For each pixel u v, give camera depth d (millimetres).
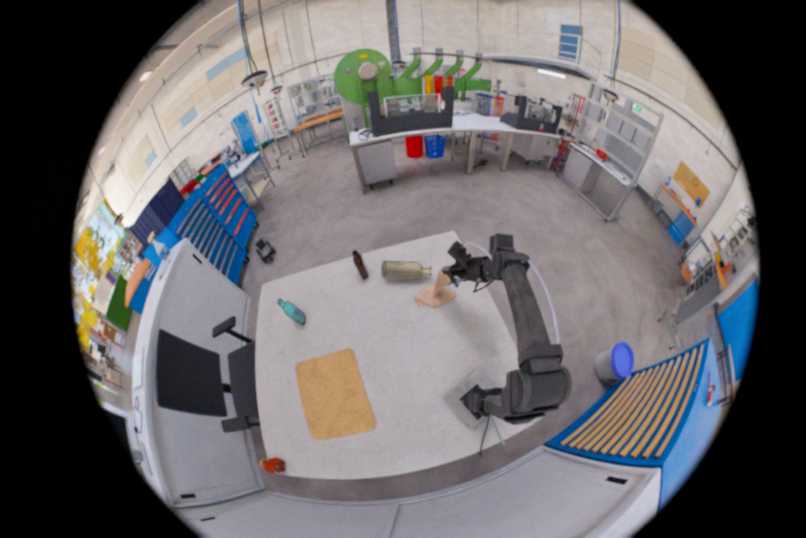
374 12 2892
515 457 796
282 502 442
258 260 1924
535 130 2175
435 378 595
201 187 1103
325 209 2353
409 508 564
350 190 2570
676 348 710
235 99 3737
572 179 2500
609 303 1356
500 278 424
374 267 872
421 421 511
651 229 2010
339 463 411
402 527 376
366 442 467
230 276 1510
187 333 684
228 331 783
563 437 756
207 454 335
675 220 1705
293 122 6037
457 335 679
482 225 2015
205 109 3089
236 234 1774
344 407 536
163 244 644
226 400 814
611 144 3232
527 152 2746
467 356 631
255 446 784
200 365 554
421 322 716
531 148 2644
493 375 582
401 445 462
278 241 2080
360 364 631
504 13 2830
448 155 3110
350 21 3035
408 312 742
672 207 1869
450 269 613
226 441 572
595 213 2173
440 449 448
